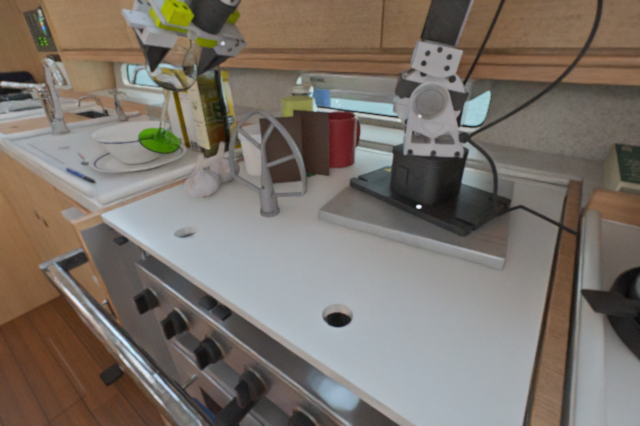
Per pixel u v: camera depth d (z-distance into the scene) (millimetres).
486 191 478
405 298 325
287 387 346
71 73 1666
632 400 230
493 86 669
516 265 366
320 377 339
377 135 831
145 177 630
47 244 1154
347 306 317
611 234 415
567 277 346
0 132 1006
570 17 454
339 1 648
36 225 1128
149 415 1101
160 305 503
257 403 467
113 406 1132
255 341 382
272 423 442
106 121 1064
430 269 364
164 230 453
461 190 483
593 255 349
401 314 307
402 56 606
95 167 646
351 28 655
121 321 583
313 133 579
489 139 750
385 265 372
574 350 268
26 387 1203
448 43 363
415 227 413
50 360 1302
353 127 616
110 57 1339
